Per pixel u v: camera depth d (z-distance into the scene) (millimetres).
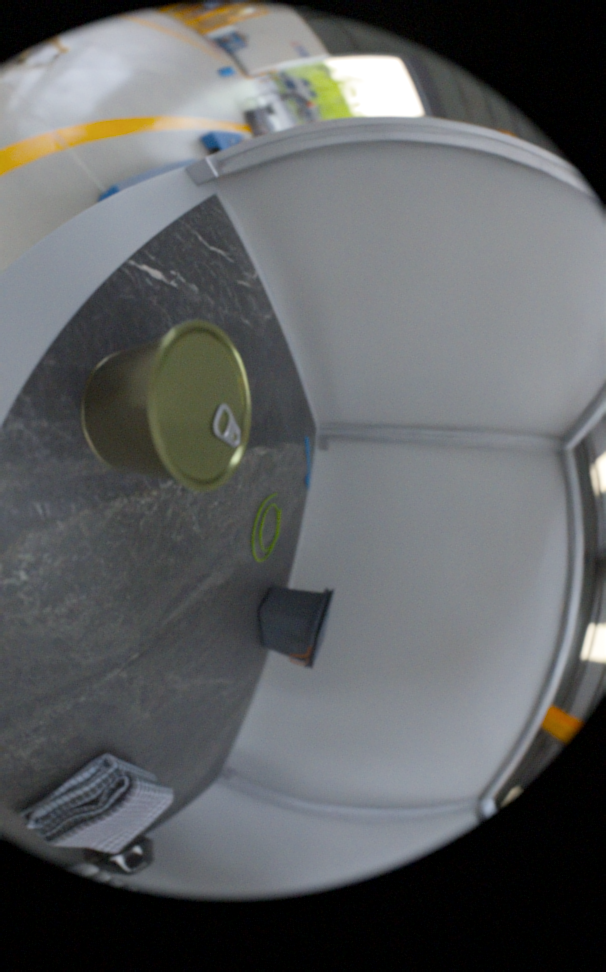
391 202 213
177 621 255
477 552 470
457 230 192
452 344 392
